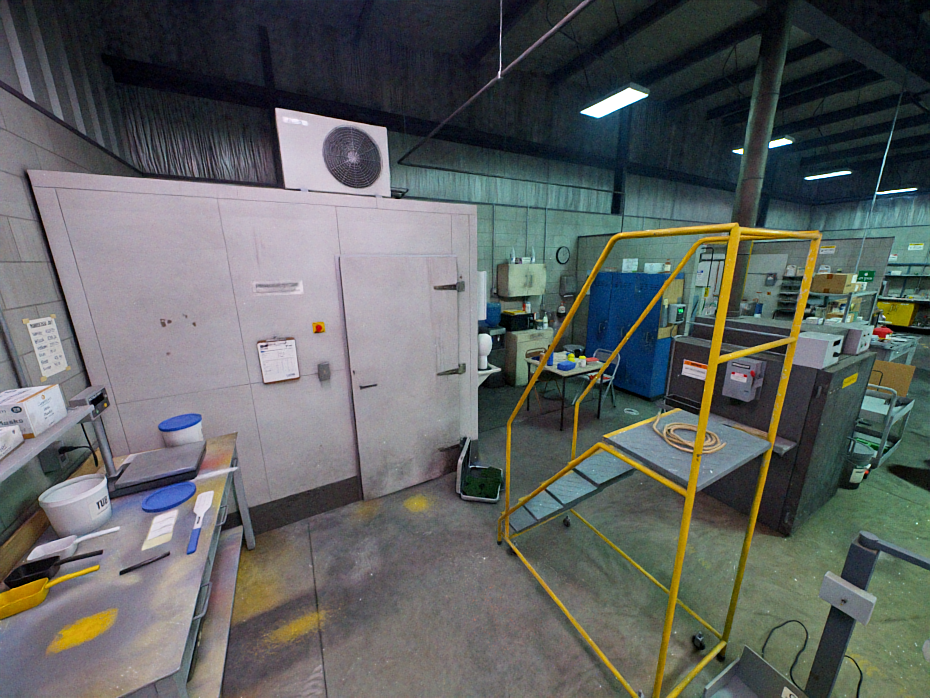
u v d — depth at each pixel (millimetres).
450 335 2957
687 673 1682
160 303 2012
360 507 2832
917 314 9416
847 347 2572
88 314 1873
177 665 961
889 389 2870
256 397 2364
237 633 1878
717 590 2101
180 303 2057
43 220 1724
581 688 1626
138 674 940
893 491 2977
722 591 2094
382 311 2619
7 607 1085
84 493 1402
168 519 1505
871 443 3407
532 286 5453
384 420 2816
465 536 2526
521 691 1616
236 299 2191
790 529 2472
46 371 1635
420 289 2734
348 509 2810
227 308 2177
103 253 1853
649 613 1968
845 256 7559
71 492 1492
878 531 2544
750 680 1496
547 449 3677
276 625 1918
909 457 3480
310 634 1870
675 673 1682
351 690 1625
